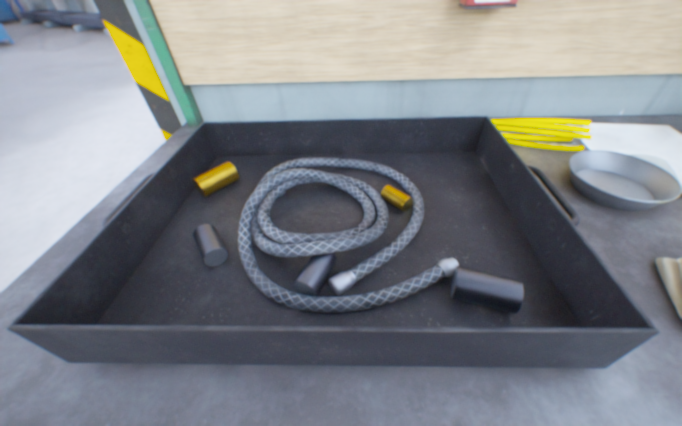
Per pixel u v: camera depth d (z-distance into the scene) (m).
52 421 0.264
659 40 0.575
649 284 0.349
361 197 0.442
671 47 0.582
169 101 0.722
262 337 0.238
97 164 2.355
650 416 0.251
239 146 0.565
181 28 0.594
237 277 0.356
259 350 0.256
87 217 0.479
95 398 0.277
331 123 0.528
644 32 0.567
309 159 0.503
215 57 0.628
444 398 0.267
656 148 0.578
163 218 0.423
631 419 0.250
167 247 0.398
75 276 0.293
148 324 0.313
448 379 0.278
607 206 0.452
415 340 0.236
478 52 0.602
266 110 0.732
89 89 3.830
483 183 0.483
